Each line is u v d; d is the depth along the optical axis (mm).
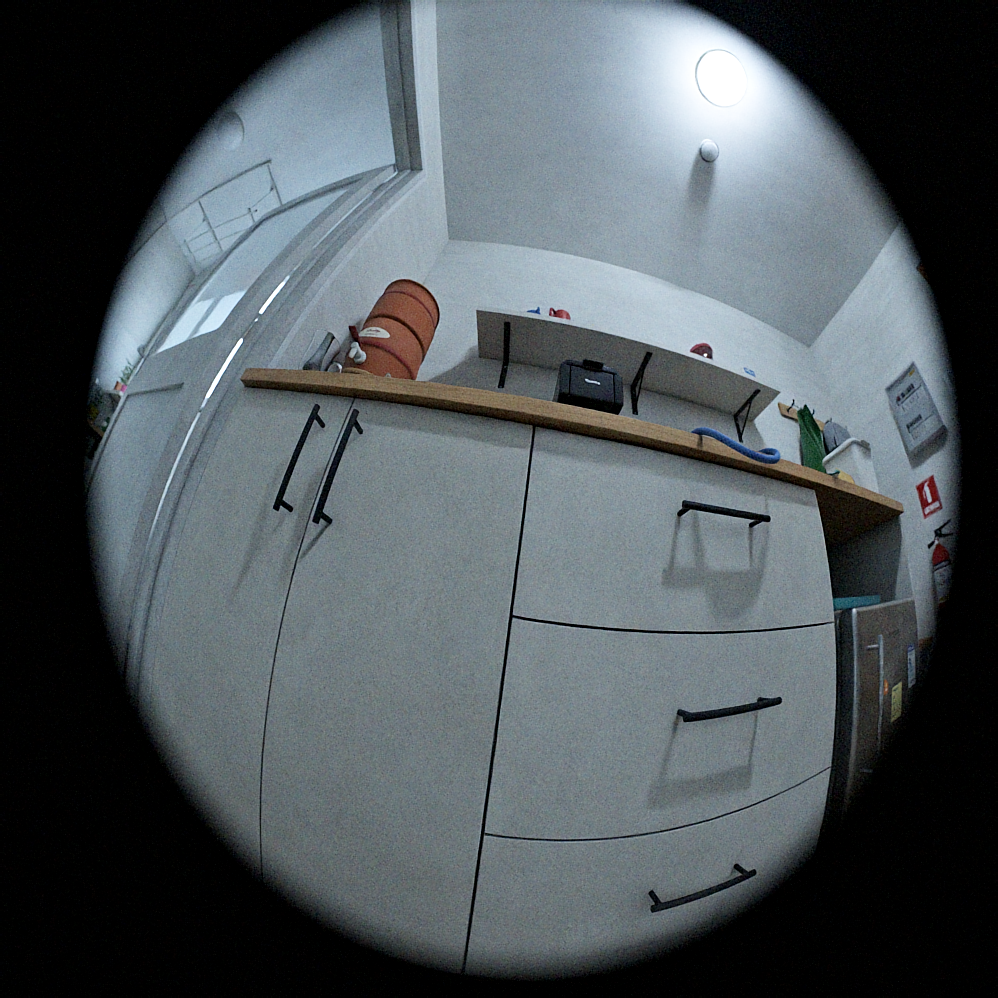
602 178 1195
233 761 218
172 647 258
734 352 1396
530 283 1439
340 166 1156
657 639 357
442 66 771
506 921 184
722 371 1011
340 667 312
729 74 544
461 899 197
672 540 414
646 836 243
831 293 1203
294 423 448
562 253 1605
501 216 1456
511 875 220
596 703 322
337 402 470
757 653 346
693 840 233
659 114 853
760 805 242
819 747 267
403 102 750
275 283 606
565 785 278
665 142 958
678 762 287
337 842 208
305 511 389
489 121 1016
